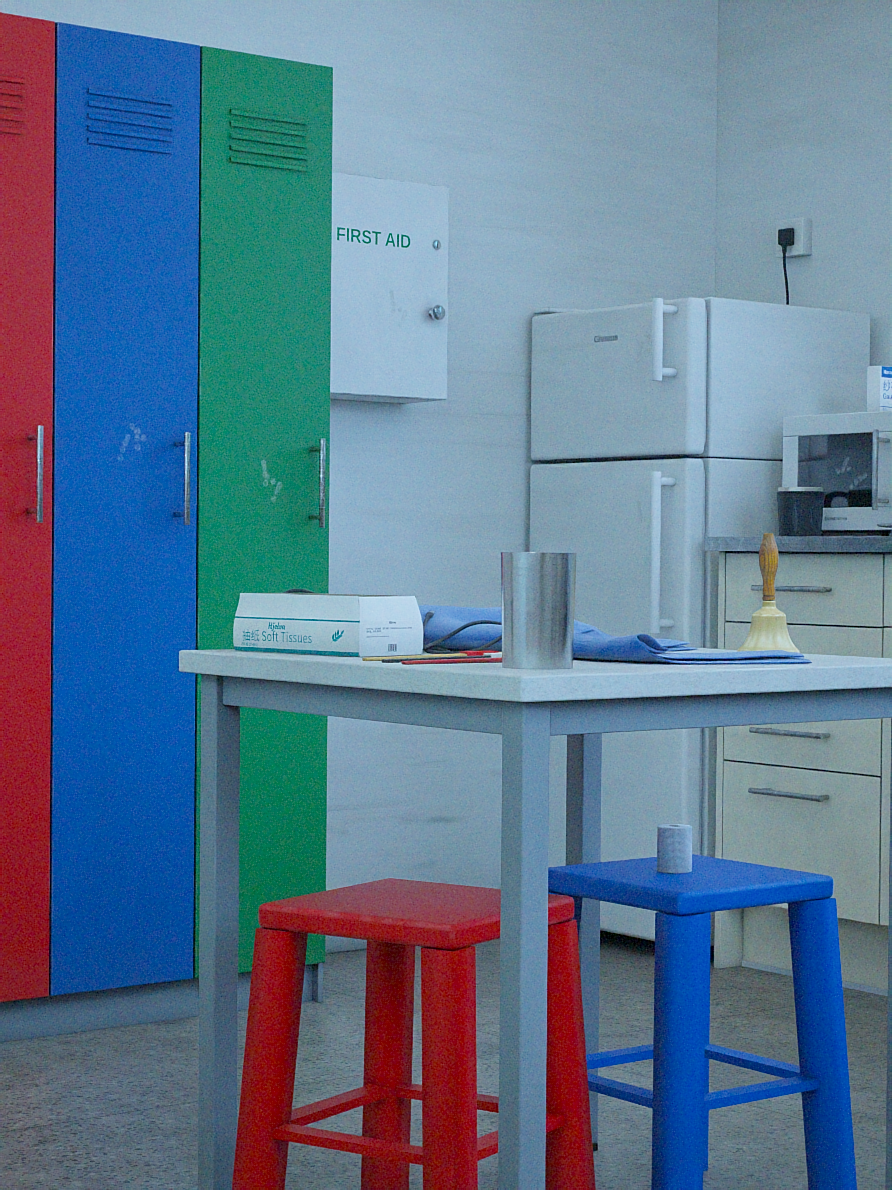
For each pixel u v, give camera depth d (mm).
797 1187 3174
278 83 4325
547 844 2478
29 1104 3608
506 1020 2479
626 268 5480
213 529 4257
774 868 3092
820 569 4622
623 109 5464
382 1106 2951
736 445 4941
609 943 5160
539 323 5242
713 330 4893
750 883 2948
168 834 4211
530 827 2463
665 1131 2857
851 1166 3027
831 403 5118
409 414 5097
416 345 4916
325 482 4408
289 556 4361
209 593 4254
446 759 5179
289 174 4344
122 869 4154
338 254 4789
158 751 4195
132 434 4149
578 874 3020
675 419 4886
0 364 3988
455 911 2693
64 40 4051
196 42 4746
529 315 5301
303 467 4376
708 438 4898
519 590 2569
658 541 4855
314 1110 2817
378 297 4853
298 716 4380
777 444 5017
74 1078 3789
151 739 4186
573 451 5149
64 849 4082
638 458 5075
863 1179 3218
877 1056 4014
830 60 5355
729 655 2761
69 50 4057
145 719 4177
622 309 5018
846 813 4568
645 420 4960
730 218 5617
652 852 4947
